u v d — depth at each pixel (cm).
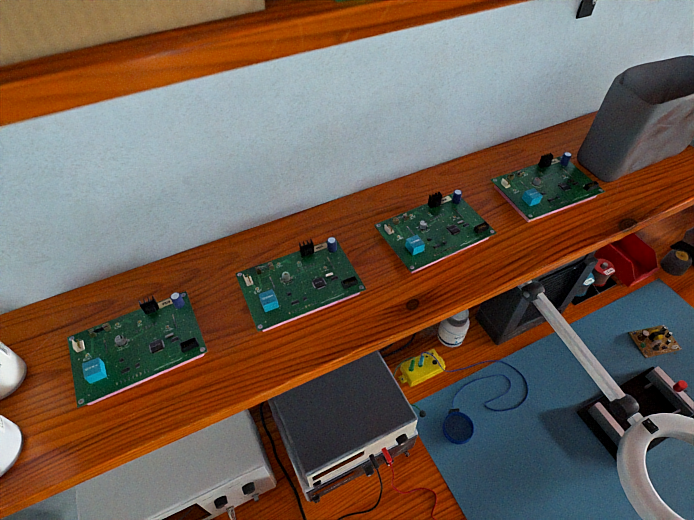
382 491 87.1
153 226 60.1
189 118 51.6
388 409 79.7
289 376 52.9
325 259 62.2
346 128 63.0
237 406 51.0
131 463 75.1
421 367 100.6
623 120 85.2
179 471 74.2
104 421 49.7
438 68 62.8
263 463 75.2
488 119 75.2
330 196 71.3
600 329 109.2
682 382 93.0
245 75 51.0
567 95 80.2
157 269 63.3
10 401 51.1
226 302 59.7
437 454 91.1
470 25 60.0
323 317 58.1
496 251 64.9
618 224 68.1
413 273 62.5
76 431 49.0
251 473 74.9
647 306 113.3
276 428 95.0
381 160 70.7
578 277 97.7
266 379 52.7
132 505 71.0
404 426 78.1
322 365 53.8
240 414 80.3
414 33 57.0
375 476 88.8
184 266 63.6
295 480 88.4
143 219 58.6
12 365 50.8
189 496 71.8
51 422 49.6
